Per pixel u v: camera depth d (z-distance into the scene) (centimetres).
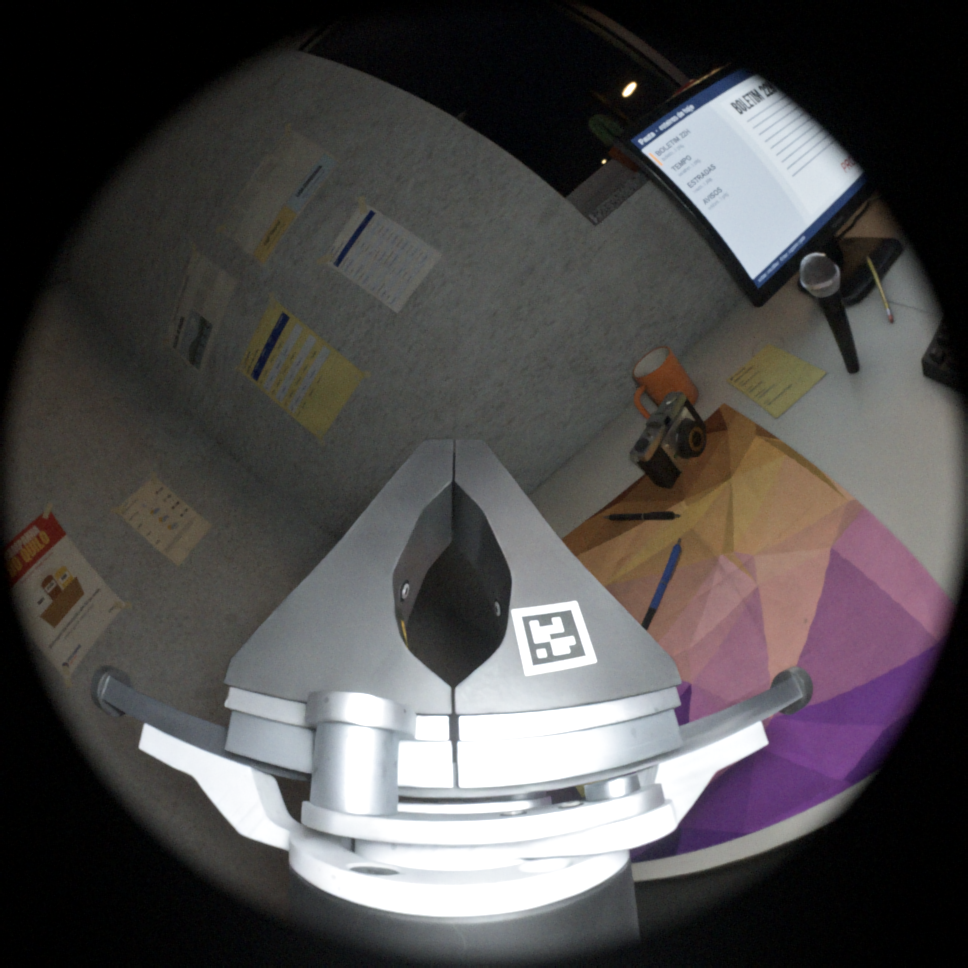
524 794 5.0
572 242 52.4
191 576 53.1
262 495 81.2
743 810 11.8
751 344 42.8
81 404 44.1
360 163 44.5
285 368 67.2
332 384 69.0
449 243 53.9
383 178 46.6
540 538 7.6
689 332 58.7
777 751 13.4
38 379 32.0
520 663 5.3
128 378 60.4
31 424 28.9
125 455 52.0
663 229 48.6
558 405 69.3
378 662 5.1
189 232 47.7
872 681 10.2
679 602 31.0
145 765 22.4
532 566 7.0
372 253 54.8
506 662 5.3
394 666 5.1
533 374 66.4
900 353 16.9
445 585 98.3
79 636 25.7
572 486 64.8
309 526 87.4
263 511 78.5
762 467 31.1
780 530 25.3
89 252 41.7
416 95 48.5
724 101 18.2
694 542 34.2
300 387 69.5
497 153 43.8
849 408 22.7
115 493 46.0
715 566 29.9
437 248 54.4
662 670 5.2
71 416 40.6
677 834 13.9
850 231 26.9
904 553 12.3
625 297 56.8
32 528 24.3
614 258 53.1
